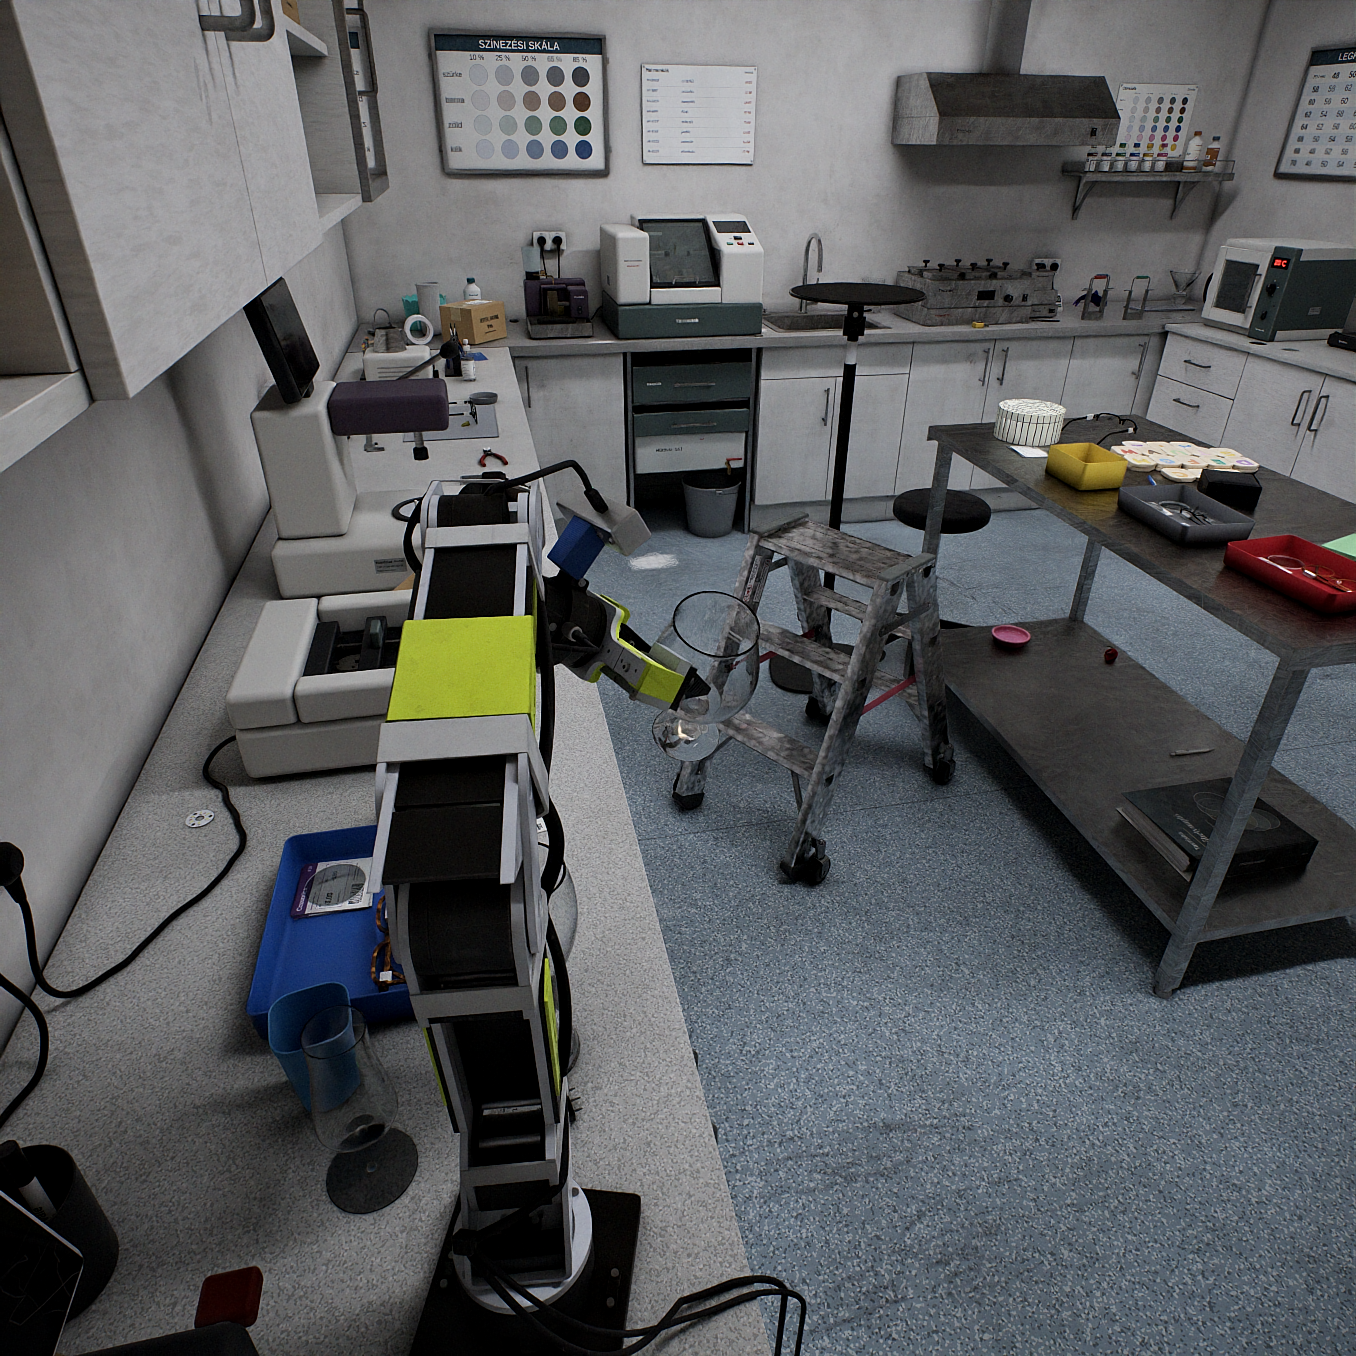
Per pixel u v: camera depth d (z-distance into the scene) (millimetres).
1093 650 2961
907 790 2640
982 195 4347
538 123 3803
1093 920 2205
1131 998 2005
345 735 1160
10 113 387
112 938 947
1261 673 3236
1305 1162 1685
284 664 1172
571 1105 775
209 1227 698
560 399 3822
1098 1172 1666
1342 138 3904
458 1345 617
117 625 1195
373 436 2534
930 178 4258
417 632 485
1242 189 4443
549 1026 497
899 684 2380
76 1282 378
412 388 1627
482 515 558
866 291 2601
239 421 1899
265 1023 822
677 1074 814
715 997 2000
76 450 1129
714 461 4137
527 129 3805
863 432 4191
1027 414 2496
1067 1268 1524
